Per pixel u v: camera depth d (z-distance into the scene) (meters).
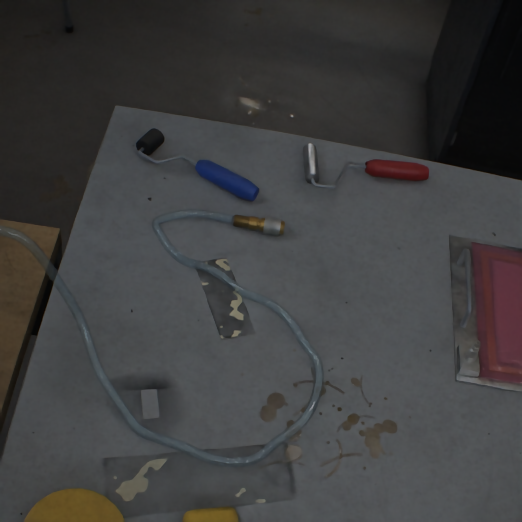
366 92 3.010
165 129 1.373
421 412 1.151
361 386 1.157
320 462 1.079
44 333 1.109
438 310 1.260
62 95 2.714
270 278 1.233
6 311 1.117
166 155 1.339
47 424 1.035
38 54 2.818
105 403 1.068
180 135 1.371
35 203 2.426
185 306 1.177
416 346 1.213
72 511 0.929
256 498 1.034
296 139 1.417
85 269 1.181
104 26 2.971
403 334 1.221
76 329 1.122
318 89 2.967
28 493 0.980
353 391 1.150
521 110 2.521
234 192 1.301
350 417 1.125
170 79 2.854
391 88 3.053
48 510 0.924
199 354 1.136
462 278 1.301
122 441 1.043
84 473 1.009
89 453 1.025
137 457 1.035
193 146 1.362
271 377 1.137
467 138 2.625
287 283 1.234
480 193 1.428
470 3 2.534
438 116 2.784
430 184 1.416
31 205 2.419
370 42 3.204
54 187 2.475
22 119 2.618
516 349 1.236
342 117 2.900
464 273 1.307
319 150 1.412
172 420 1.073
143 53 2.914
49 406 1.050
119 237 1.225
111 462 1.024
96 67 2.826
